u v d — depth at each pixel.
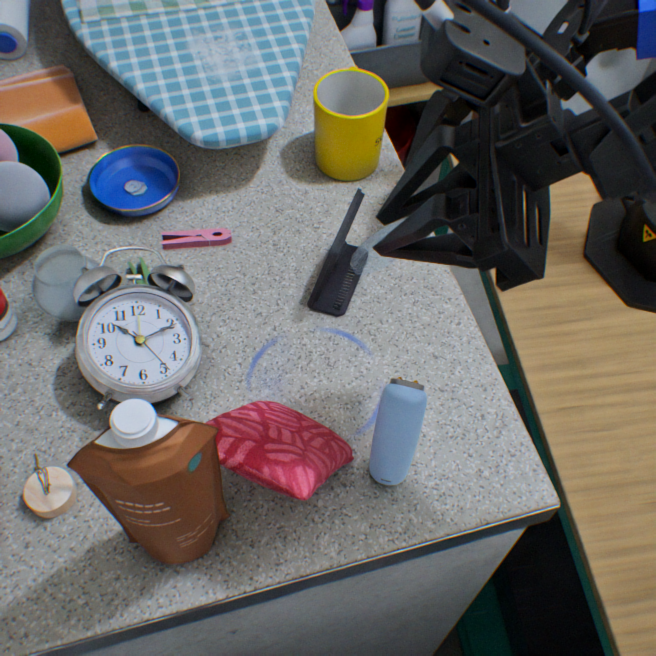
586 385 0.840
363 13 1.468
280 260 0.792
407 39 1.536
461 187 0.500
